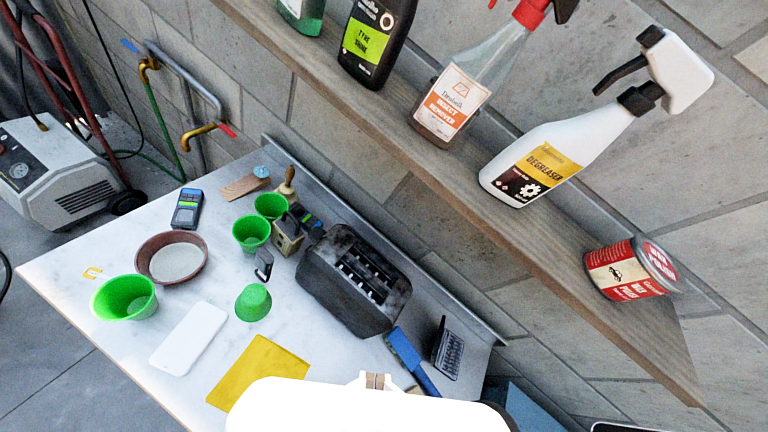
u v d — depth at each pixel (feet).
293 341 1.965
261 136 2.641
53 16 3.600
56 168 3.211
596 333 2.023
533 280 2.045
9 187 3.107
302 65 1.238
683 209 1.276
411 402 0.634
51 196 3.317
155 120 4.290
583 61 1.154
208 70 2.685
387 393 0.661
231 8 1.259
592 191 1.451
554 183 1.170
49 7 3.523
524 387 3.074
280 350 1.883
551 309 2.124
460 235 2.178
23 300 3.384
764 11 0.857
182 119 3.720
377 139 1.257
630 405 2.290
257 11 1.317
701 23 0.935
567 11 0.856
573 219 1.589
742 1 0.867
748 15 0.876
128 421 3.226
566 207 1.569
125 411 3.257
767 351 1.452
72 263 1.673
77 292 1.613
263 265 1.762
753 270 1.277
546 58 1.215
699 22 0.936
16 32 2.800
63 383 3.168
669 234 1.376
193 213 2.058
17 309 3.323
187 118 3.622
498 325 2.623
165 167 5.058
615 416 2.488
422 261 2.667
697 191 1.208
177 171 5.118
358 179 2.451
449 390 2.268
